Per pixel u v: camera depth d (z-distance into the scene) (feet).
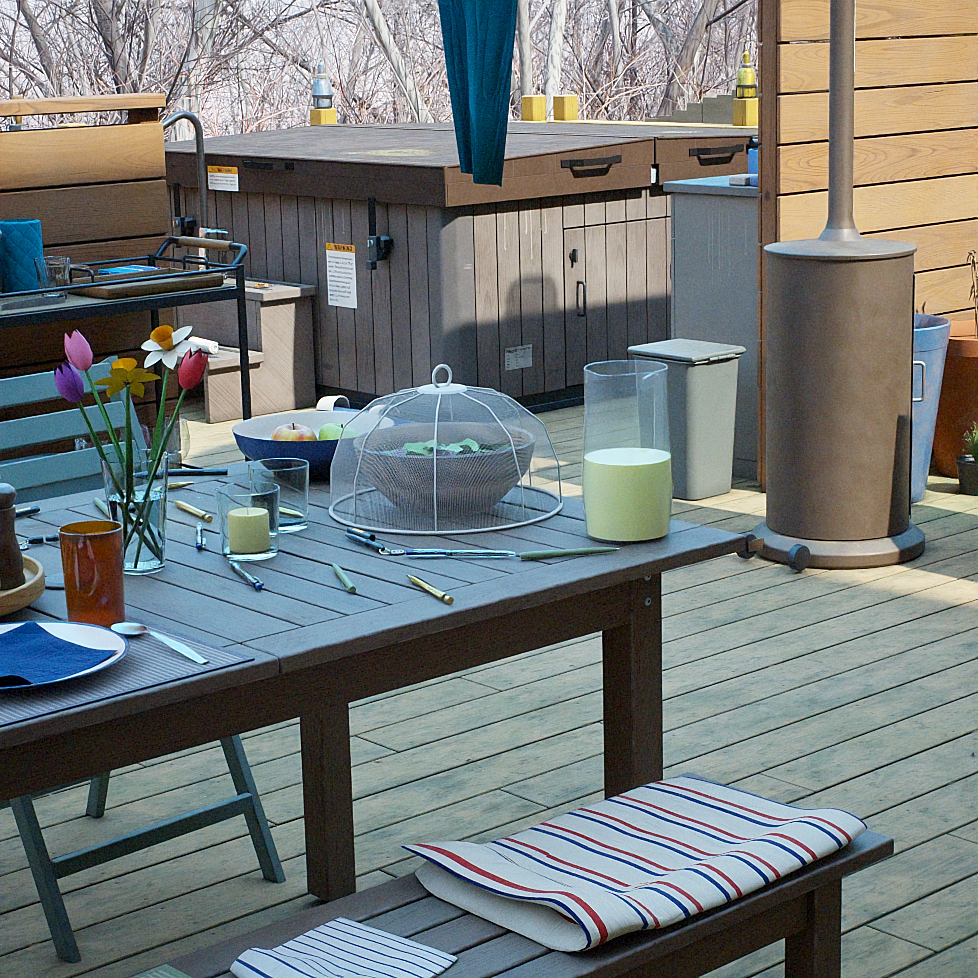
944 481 21.648
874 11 21.082
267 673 7.907
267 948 7.717
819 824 8.455
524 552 9.223
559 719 14.716
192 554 9.478
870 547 18.399
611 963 7.549
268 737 14.506
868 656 15.952
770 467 18.807
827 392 18.201
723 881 8.001
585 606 9.326
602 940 7.538
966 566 18.393
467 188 24.322
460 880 8.104
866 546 18.400
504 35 4.120
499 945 7.695
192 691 7.695
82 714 7.402
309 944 7.700
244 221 27.377
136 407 18.455
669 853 8.405
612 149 25.733
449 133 28.343
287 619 8.421
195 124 27.211
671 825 8.689
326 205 26.047
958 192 22.390
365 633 8.203
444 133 28.381
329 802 11.573
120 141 17.968
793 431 18.440
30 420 11.866
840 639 16.389
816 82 20.669
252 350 27.706
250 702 8.197
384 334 25.608
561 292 25.738
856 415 18.216
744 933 8.174
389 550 9.396
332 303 26.270
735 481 21.889
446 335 24.784
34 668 7.741
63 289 16.175
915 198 21.932
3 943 11.378
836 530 18.439
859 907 11.543
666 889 7.906
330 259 26.158
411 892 8.174
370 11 62.889
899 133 21.625
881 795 13.163
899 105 21.546
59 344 17.868
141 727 7.882
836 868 8.352
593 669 15.805
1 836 12.867
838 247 18.151
